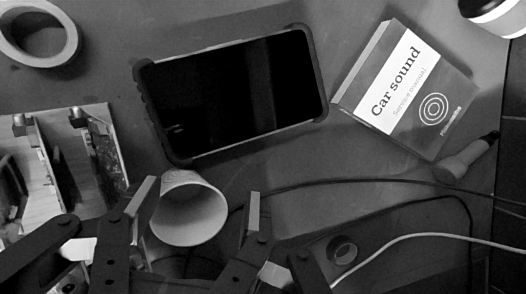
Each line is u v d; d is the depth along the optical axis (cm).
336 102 47.1
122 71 39.1
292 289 14.8
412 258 62.2
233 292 11.6
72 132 37.9
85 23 36.7
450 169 54.1
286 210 51.0
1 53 35.2
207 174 45.5
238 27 42.0
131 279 12.0
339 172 52.3
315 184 50.8
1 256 11.9
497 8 46.9
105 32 37.5
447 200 61.4
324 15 45.2
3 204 31.0
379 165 54.5
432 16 50.6
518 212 61.7
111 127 22.9
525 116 56.9
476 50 54.9
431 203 60.3
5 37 33.3
